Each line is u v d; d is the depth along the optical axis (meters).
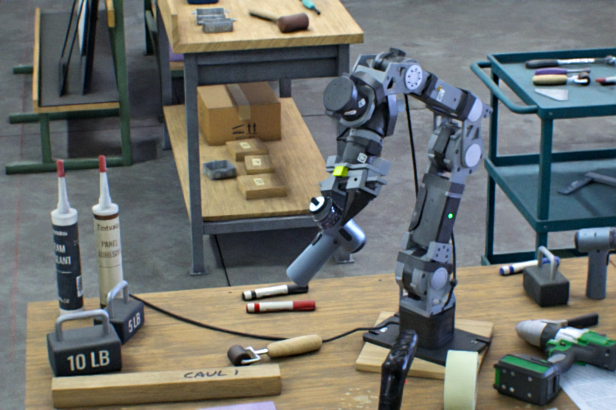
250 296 2.947
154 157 6.412
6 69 7.719
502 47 7.985
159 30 6.317
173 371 2.596
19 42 8.217
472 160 2.624
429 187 2.648
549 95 4.423
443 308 2.683
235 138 5.943
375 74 2.432
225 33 5.010
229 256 5.408
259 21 5.153
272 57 5.033
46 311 2.914
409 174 6.178
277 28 5.062
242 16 5.222
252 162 5.640
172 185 6.092
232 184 5.531
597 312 2.879
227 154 5.841
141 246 5.503
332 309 2.910
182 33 5.019
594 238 2.890
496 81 4.766
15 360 4.658
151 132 6.726
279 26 5.002
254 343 2.777
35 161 6.268
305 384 2.625
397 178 6.136
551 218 4.454
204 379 2.568
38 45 6.906
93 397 2.552
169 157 6.410
